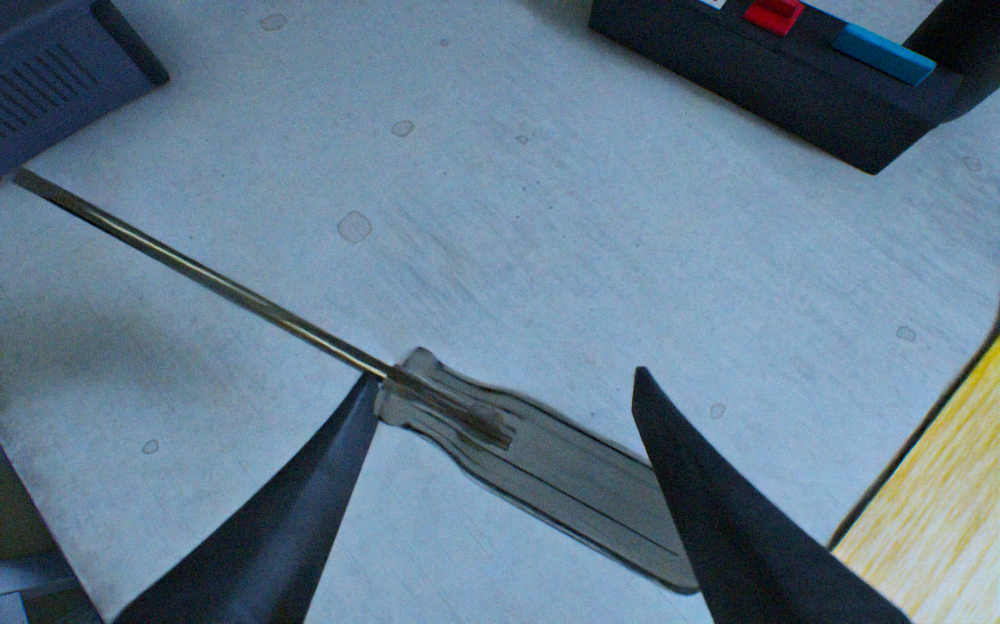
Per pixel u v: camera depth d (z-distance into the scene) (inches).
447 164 15.13
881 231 14.28
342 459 4.83
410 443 12.46
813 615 2.91
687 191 14.76
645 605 11.26
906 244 14.14
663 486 5.05
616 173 14.98
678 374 12.98
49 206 14.76
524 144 15.35
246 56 16.57
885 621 2.88
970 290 13.67
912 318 13.42
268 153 15.31
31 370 13.14
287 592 3.60
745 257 14.05
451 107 15.83
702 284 13.79
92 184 15.00
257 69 16.39
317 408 12.76
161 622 2.93
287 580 3.60
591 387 12.88
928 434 12.30
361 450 5.47
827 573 3.19
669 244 14.20
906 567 11.34
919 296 13.63
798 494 12.00
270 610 3.34
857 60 13.42
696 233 14.31
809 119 14.64
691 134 15.42
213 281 6.35
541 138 15.41
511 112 15.74
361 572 11.53
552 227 14.40
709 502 3.94
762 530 3.54
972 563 11.36
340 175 15.03
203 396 12.88
